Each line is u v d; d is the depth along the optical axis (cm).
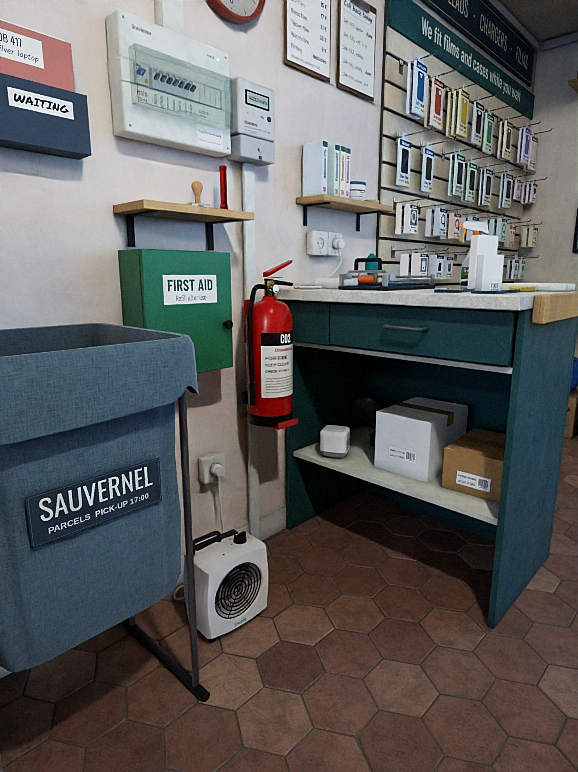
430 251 224.2
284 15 153.6
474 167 246.2
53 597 83.7
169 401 91.2
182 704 112.8
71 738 104.5
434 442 155.8
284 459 186.6
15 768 98.2
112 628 137.0
